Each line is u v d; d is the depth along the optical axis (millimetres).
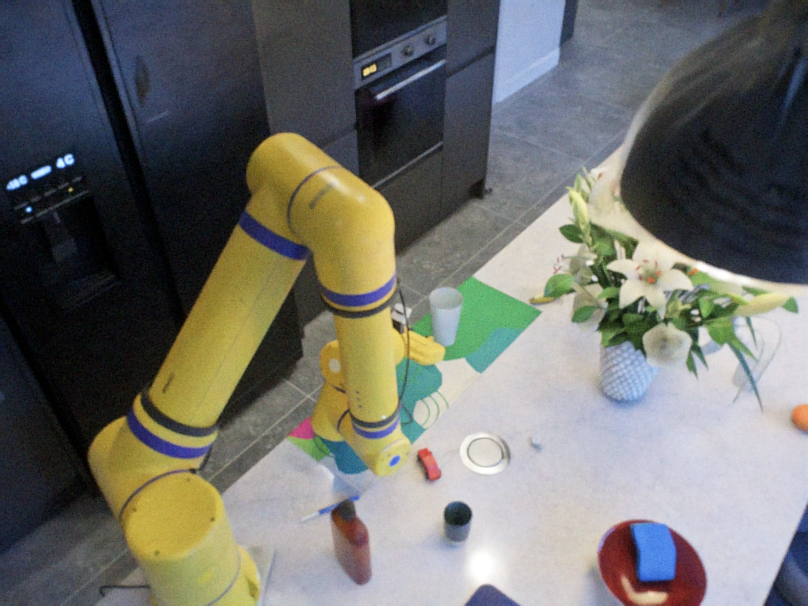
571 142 4426
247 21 1992
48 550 2384
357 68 2654
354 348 1186
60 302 1956
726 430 1600
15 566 2342
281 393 2897
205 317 1149
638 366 1545
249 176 1145
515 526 1425
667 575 1292
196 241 2197
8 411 2084
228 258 1134
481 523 1430
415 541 1402
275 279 1135
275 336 2735
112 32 1693
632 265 1355
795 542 1699
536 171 4172
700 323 1442
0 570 2332
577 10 6163
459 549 1388
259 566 1354
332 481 1509
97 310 2010
